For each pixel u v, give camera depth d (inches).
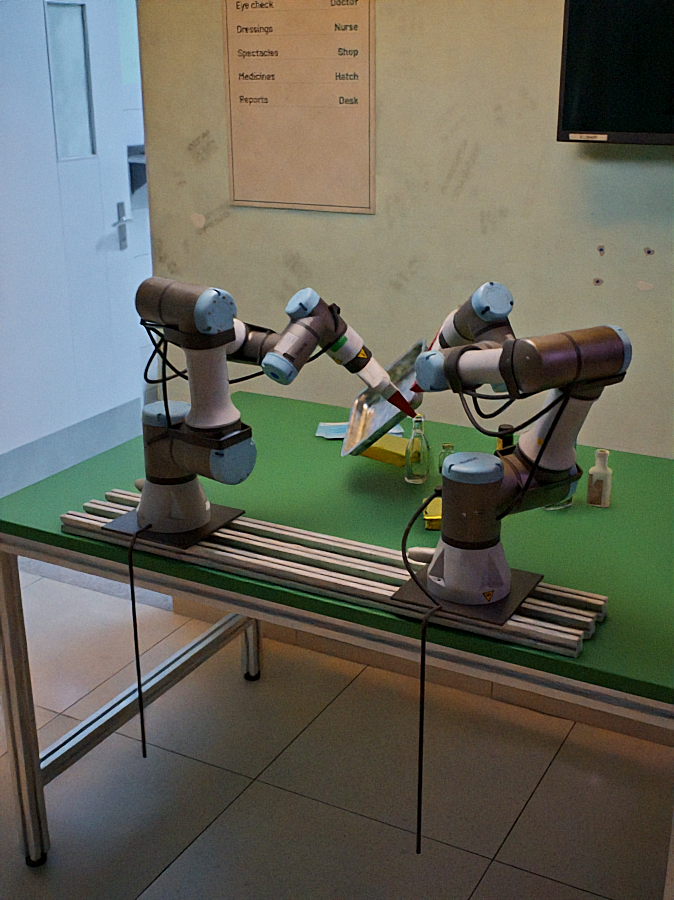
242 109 110.45
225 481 71.37
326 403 116.50
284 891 90.67
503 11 95.87
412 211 105.43
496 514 65.21
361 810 100.32
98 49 163.84
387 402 85.89
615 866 93.31
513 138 98.78
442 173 102.88
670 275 95.94
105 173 169.44
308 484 87.98
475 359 63.83
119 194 173.05
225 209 115.17
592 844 95.91
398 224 106.51
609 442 103.11
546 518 81.40
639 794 102.32
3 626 85.72
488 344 68.35
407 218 105.88
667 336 97.64
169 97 114.28
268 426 101.65
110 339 176.62
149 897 90.08
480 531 64.97
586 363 60.10
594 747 109.25
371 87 103.38
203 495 78.08
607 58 89.81
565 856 94.50
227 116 111.49
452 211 103.54
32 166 155.86
